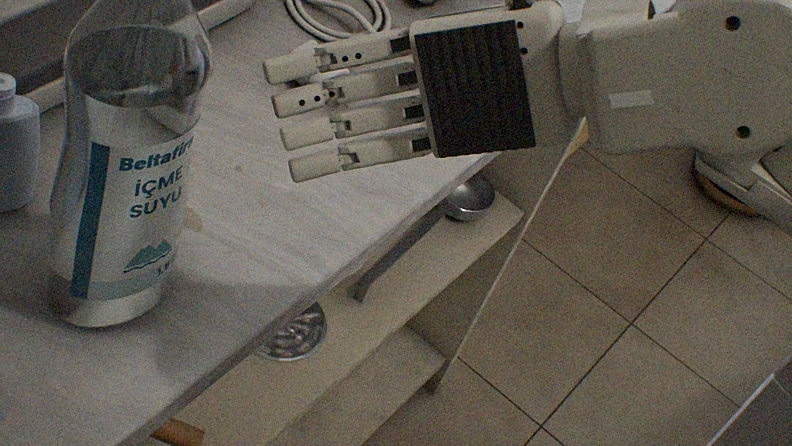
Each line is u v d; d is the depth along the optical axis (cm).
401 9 115.8
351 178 98.0
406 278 146.4
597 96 57.9
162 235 76.4
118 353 80.3
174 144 70.4
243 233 90.6
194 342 82.6
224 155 95.6
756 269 236.9
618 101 57.5
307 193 95.4
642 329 216.9
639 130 57.8
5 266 82.5
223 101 99.8
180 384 80.0
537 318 211.2
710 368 215.2
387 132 103.1
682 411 206.4
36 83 88.4
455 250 152.1
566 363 206.1
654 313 220.5
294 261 90.2
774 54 54.6
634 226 235.3
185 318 83.8
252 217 92.0
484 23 62.5
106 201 71.5
